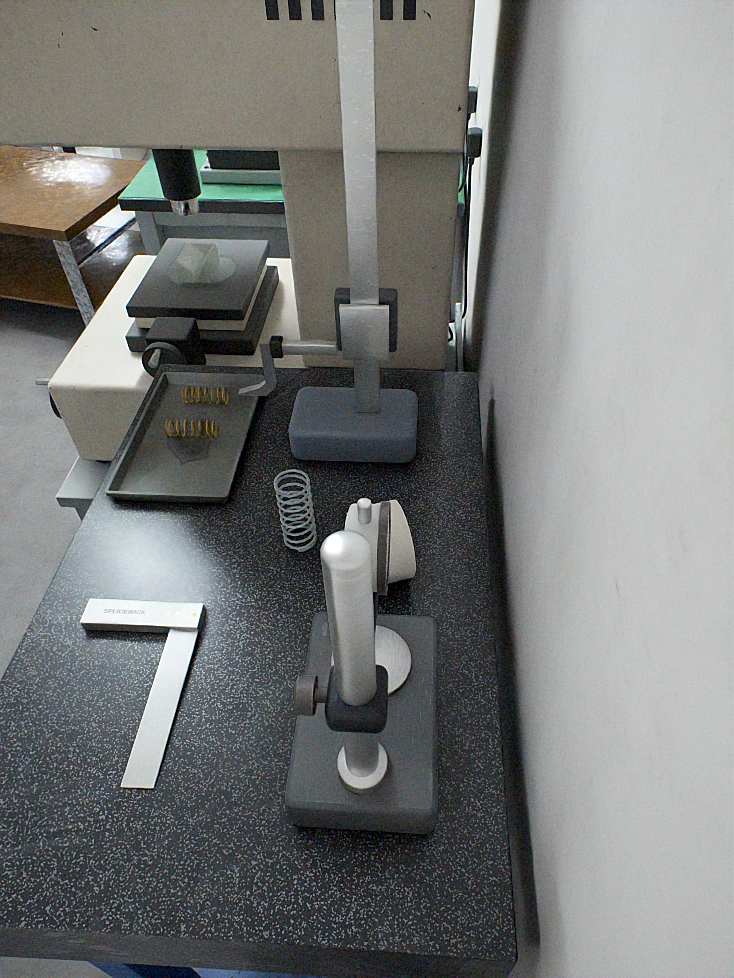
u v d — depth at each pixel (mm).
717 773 198
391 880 436
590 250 369
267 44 670
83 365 1034
